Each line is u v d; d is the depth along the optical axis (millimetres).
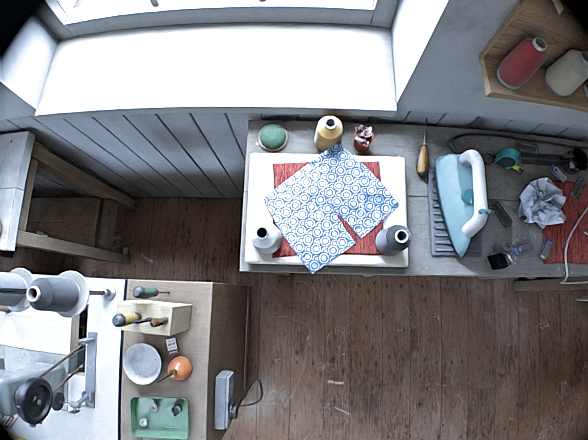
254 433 1571
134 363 882
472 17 530
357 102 834
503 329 1666
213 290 934
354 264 805
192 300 915
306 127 900
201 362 887
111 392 868
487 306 1686
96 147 1120
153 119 935
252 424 1578
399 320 1672
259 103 831
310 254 802
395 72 843
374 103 834
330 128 784
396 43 826
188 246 1727
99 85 841
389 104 834
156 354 887
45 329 894
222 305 1093
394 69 852
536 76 605
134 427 842
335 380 1619
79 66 853
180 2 819
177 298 916
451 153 892
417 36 663
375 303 1685
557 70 552
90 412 856
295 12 838
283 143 878
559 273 837
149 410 860
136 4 820
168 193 1708
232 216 1759
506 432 1572
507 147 898
